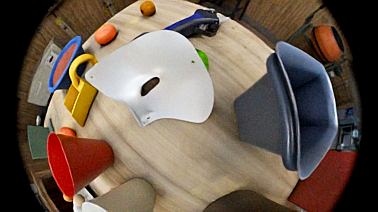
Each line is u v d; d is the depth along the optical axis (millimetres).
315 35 317
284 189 166
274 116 83
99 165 113
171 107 178
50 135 55
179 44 114
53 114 167
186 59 128
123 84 138
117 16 231
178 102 175
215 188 168
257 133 119
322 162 111
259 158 179
